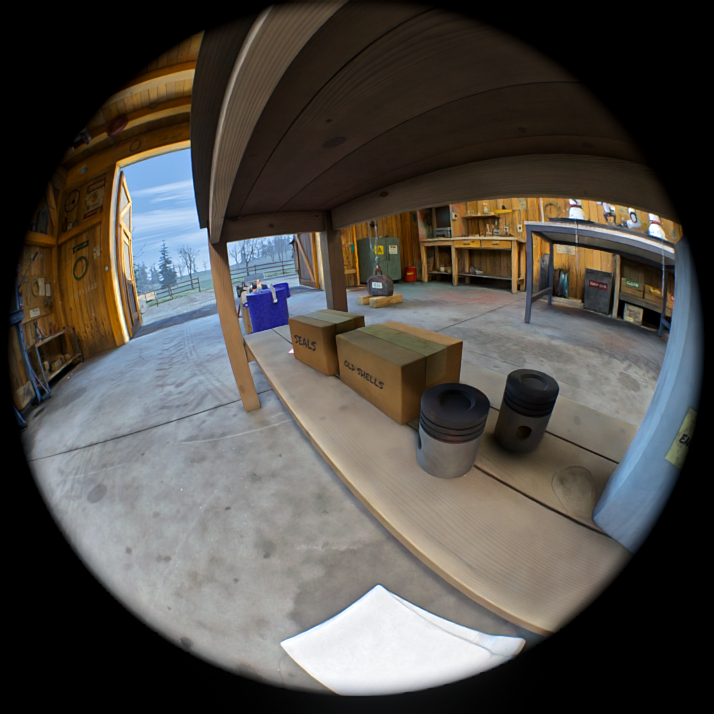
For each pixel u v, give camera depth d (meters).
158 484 0.482
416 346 0.368
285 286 1.732
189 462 0.605
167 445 0.667
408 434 0.324
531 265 1.497
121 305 2.443
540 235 1.605
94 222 1.578
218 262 0.708
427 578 0.286
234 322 0.796
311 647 0.136
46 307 1.076
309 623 0.200
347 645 0.146
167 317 4.376
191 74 0.799
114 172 1.452
